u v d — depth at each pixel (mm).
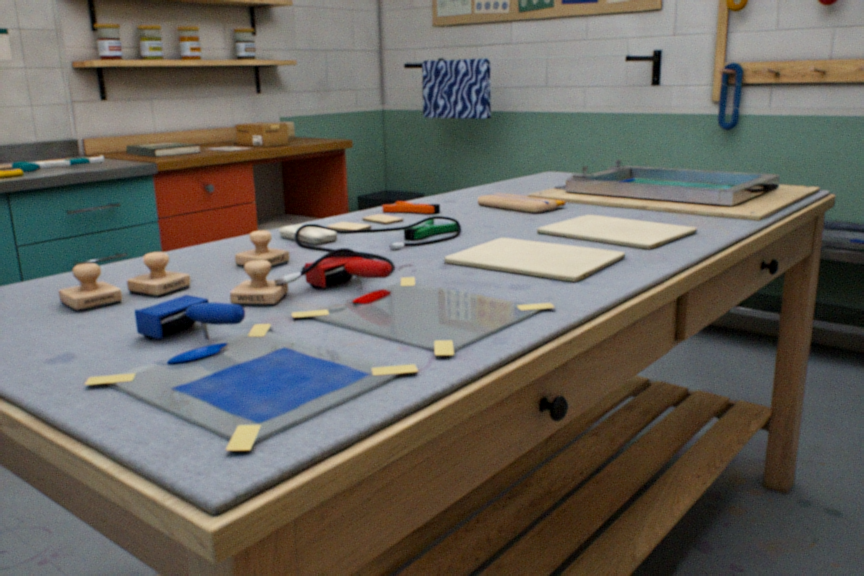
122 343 1002
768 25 3301
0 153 3105
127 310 1146
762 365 3223
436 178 4645
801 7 3206
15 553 2058
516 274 1295
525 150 4206
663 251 1432
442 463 873
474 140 4407
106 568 1985
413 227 1607
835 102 3203
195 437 734
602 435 2100
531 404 1011
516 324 1039
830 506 2184
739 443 2037
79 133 3357
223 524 613
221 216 3363
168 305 1019
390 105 4749
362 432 743
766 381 3059
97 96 3394
